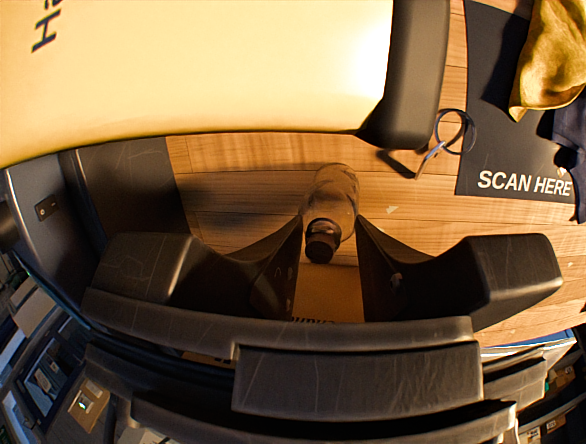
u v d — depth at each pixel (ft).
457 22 0.413
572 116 0.394
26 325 4.350
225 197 0.788
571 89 0.336
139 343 0.700
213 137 0.694
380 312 0.268
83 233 0.520
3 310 4.714
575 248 0.585
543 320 0.781
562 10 0.207
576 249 0.585
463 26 0.413
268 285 0.245
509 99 0.450
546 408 2.535
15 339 3.941
